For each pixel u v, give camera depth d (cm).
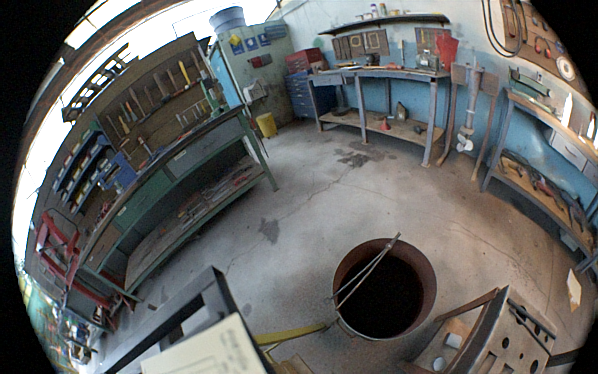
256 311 93.3
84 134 42.3
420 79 88.3
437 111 138.7
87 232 63.3
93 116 48.2
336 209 132.8
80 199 57.3
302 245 118.8
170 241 120.7
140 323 93.2
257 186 183.0
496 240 74.6
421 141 131.4
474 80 59.8
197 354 14.3
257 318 90.0
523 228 66.8
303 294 95.3
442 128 141.0
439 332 48.8
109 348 62.8
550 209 40.4
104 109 57.0
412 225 105.9
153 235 137.8
